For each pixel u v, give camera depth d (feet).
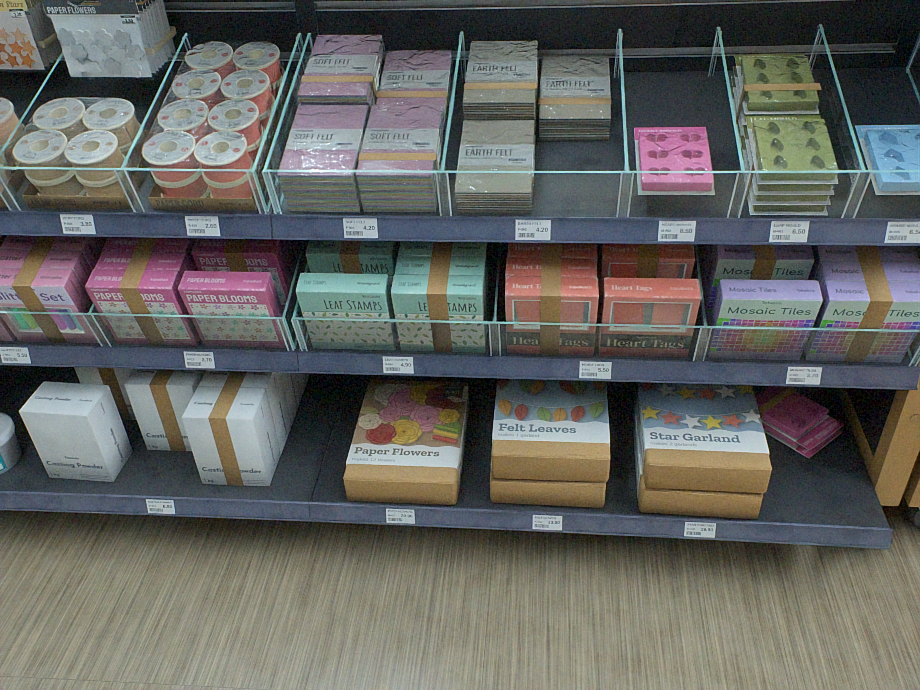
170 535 5.213
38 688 4.461
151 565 5.042
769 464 4.267
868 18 4.185
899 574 4.786
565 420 4.568
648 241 3.773
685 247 4.084
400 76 4.234
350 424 5.171
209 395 4.666
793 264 4.013
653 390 4.729
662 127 3.949
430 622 4.655
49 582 4.982
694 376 4.208
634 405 4.980
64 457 4.807
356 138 3.890
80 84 4.650
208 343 4.438
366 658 4.502
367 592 4.824
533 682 4.357
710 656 4.434
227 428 4.554
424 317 4.140
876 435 4.637
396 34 4.430
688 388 4.730
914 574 4.783
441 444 4.733
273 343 4.394
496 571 4.899
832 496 4.578
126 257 4.278
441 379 5.467
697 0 4.240
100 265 4.254
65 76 4.704
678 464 4.296
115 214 3.971
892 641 4.468
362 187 3.785
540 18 4.317
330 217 3.873
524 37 4.379
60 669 4.540
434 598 4.774
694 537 4.492
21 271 4.259
